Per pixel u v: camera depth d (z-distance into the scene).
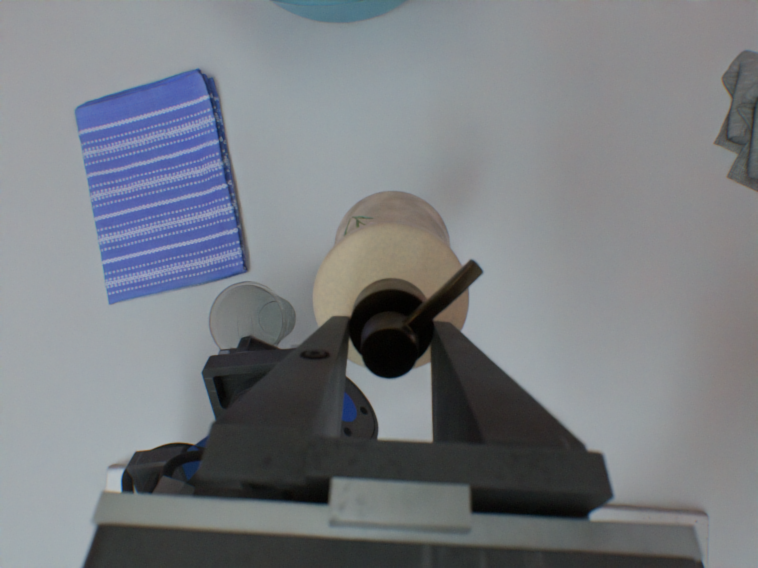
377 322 0.160
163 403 0.547
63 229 0.567
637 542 0.079
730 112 0.494
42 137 0.574
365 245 0.196
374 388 0.526
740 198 0.498
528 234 0.517
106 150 0.552
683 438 0.494
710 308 0.497
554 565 0.076
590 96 0.516
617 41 0.516
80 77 0.572
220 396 0.373
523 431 0.092
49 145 0.572
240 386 0.376
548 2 0.524
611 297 0.506
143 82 0.564
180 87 0.537
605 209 0.510
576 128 0.516
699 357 0.496
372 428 0.283
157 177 0.545
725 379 0.493
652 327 0.501
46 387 0.561
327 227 0.537
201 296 0.548
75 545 0.551
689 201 0.503
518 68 0.524
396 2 0.492
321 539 0.078
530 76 0.523
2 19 0.585
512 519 0.081
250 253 0.544
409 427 0.521
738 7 0.505
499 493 0.082
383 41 0.539
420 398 0.521
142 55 0.566
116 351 0.555
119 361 0.554
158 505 0.080
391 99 0.536
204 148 0.537
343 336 0.155
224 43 0.557
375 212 0.266
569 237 0.513
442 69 0.532
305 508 0.081
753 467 0.487
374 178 0.534
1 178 0.577
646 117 0.510
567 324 0.509
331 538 0.078
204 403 0.543
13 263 0.571
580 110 0.516
